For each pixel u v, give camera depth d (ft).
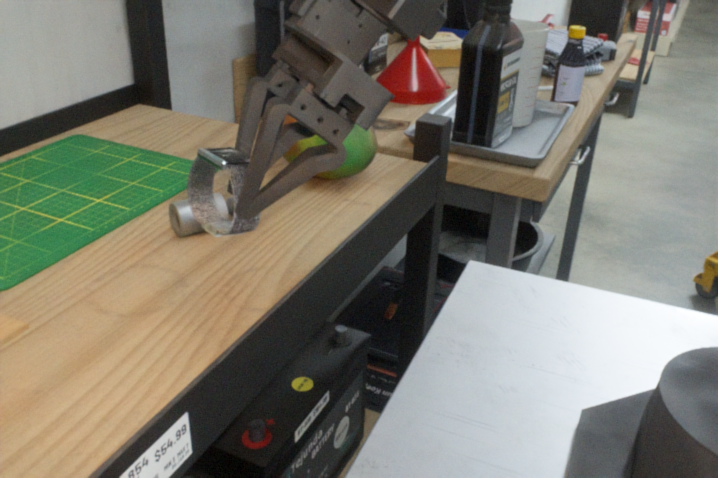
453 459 1.587
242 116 1.540
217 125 3.049
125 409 1.470
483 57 3.446
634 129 12.918
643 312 2.149
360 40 1.389
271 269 1.994
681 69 17.099
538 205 4.168
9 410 1.453
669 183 10.706
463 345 1.968
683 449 1.324
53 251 2.020
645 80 15.706
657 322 2.103
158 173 2.543
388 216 2.343
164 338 1.691
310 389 2.676
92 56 3.010
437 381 1.826
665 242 8.975
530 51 3.817
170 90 3.312
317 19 1.350
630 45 6.164
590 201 10.011
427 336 1.999
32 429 1.408
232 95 4.022
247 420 2.516
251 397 1.740
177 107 3.604
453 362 1.898
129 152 2.712
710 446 1.276
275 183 1.385
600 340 2.012
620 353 1.961
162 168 2.584
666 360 1.939
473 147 3.563
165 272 1.959
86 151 2.705
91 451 1.363
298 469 2.616
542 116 4.249
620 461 1.559
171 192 2.403
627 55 5.937
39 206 2.272
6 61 2.633
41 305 1.794
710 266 7.705
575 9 6.007
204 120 3.101
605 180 10.716
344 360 2.840
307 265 2.021
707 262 7.646
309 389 2.676
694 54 18.615
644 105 14.293
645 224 9.417
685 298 7.799
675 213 9.760
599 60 5.218
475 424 1.690
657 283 8.064
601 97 4.765
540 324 2.072
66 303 1.807
